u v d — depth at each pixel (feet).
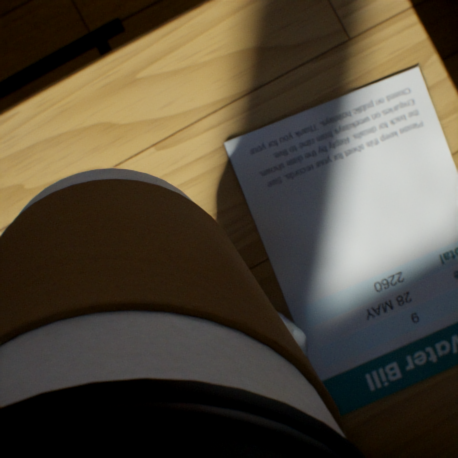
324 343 1.537
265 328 0.403
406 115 1.531
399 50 1.528
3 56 3.695
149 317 0.376
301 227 1.524
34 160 1.476
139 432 0.304
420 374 1.556
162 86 1.491
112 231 0.462
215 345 0.364
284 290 1.527
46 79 3.718
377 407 1.555
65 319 0.378
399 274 1.545
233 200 1.512
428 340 1.555
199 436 0.306
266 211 1.516
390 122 1.529
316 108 1.514
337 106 1.518
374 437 1.557
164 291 0.393
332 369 1.540
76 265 0.422
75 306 0.378
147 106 1.490
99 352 0.344
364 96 1.522
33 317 0.379
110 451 0.297
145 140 1.492
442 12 3.873
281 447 0.316
